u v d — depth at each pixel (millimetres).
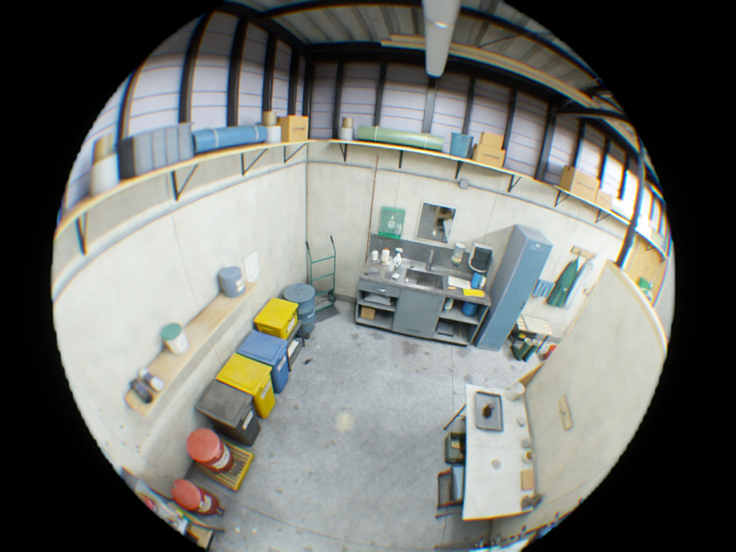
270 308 2711
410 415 2527
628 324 912
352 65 2338
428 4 546
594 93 1004
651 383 495
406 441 2263
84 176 579
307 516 1530
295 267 3482
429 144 2409
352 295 4015
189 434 1630
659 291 2342
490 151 2238
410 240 3306
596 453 761
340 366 3026
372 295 3412
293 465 1940
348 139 2582
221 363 2104
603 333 1154
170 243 1333
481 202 2813
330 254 3704
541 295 3127
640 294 843
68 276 571
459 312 3307
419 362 3181
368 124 2717
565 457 1063
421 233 3201
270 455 1984
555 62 1144
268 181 2317
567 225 2617
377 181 2988
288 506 1584
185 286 1542
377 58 2169
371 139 2516
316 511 1586
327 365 3017
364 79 2417
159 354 1328
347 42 1939
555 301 3150
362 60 2212
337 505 1660
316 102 2674
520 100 2011
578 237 2639
